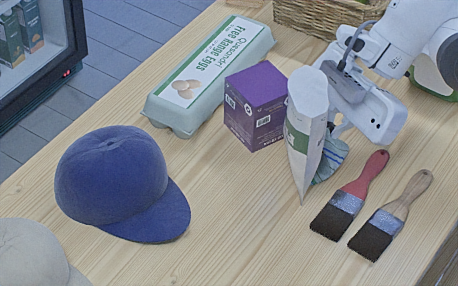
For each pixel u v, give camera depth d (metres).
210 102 1.544
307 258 1.378
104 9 3.572
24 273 1.223
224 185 1.481
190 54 1.608
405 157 1.535
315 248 1.392
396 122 1.428
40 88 3.036
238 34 1.651
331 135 1.502
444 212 1.450
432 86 1.626
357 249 1.381
